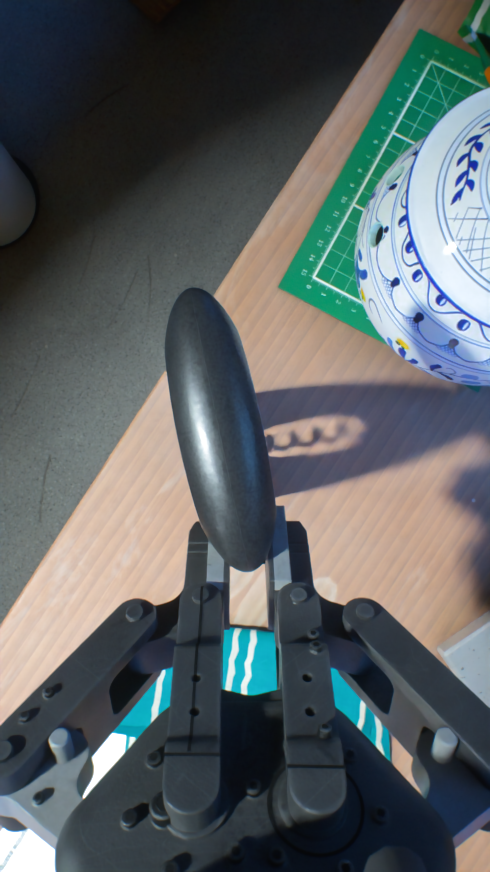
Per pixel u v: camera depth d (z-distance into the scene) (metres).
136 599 0.188
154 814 0.136
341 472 0.382
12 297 1.275
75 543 0.383
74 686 0.164
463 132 0.281
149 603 0.186
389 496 0.380
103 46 1.303
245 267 0.391
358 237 0.347
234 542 0.193
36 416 1.259
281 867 0.131
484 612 0.375
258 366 0.387
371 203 0.338
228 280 0.391
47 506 1.247
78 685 0.165
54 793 0.150
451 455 0.381
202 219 1.275
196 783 0.137
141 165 1.286
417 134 0.391
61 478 1.250
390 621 0.180
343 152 0.394
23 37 1.309
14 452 1.256
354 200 0.390
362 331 0.385
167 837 0.136
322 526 0.380
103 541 0.383
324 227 0.389
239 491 0.190
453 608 0.375
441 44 0.395
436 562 0.377
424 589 0.376
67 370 1.263
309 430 0.384
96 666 0.169
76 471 1.250
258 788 0.142
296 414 0.385
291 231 0.392
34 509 1.247
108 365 1.262
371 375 0.385
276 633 0.194
